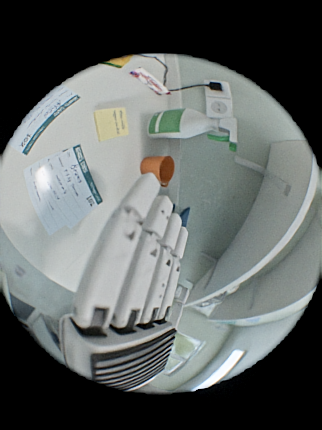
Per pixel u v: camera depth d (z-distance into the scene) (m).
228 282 0.213
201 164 0.317
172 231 0.078
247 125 0.129
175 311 0.106
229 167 0.260
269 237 0.114
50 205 0.127
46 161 0.085
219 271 0.364
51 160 0.093
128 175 0.263
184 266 0.789
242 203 0.293
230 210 0.340
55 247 0.159
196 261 0.653
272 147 0.105
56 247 0.161
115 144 0.187
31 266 0.469
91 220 0.227
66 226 0.174
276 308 0.103
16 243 0.062
